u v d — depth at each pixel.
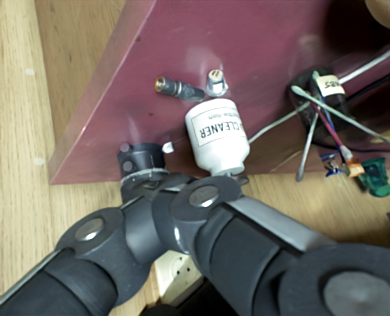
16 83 0.478
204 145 0.303
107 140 0.347
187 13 0.203
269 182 0.712
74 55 0.366
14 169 0.424
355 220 0.838
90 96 0.292
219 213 0.056
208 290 0.089
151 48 0.225
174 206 0.064
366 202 0.909
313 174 0.826
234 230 0.051
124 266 0.066
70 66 0.381
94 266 0.062
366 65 0.331
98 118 0.298
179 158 0.463
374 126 0.556
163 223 0.067
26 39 0.519
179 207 0.063
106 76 0.257
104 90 0.262
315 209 0.764
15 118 0.454
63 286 0.058
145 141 0.374
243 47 0.250
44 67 0.515
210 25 0.218
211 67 0.264
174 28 0.212
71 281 0.059
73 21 0.364
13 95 0.467
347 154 0.253
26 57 0.505
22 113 0.462
